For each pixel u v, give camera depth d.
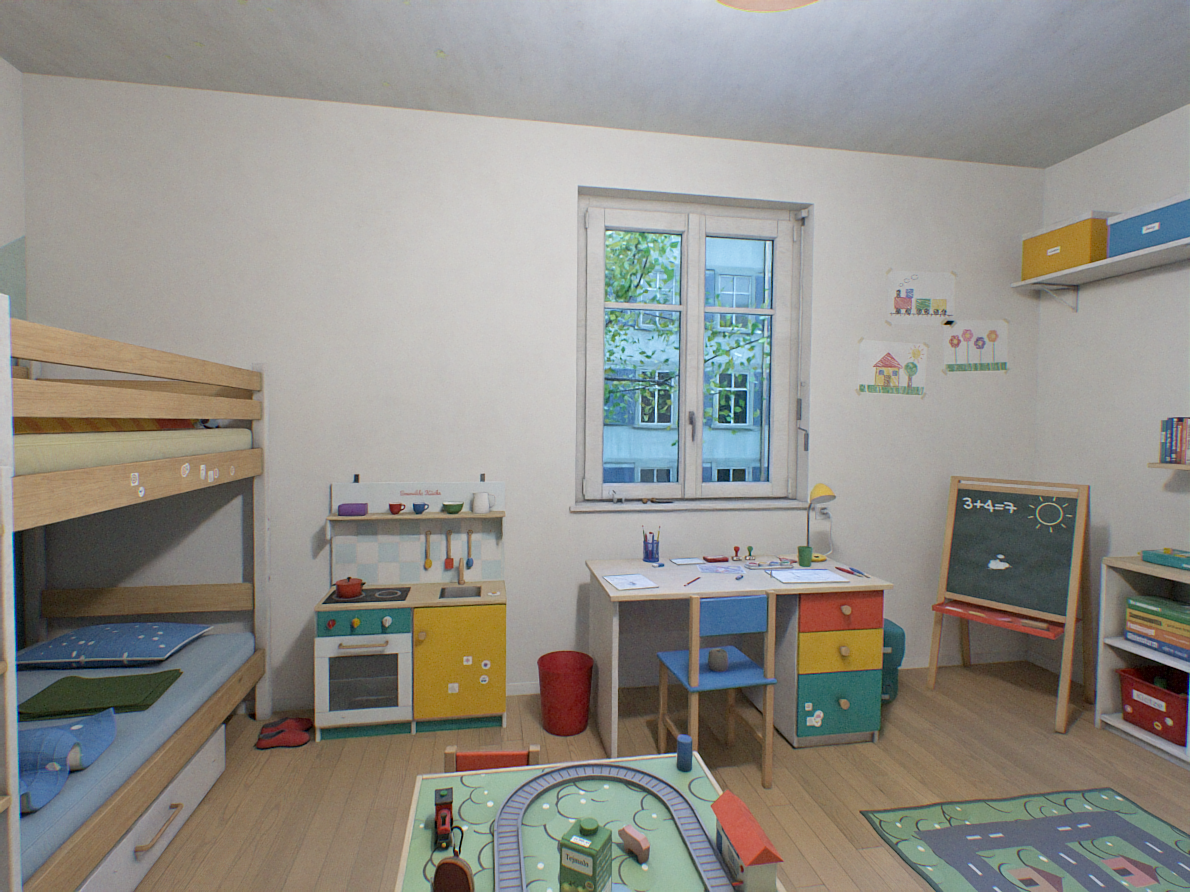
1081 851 1.988
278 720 2.722
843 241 3.323
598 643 2.736
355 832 2.056
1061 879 1.865
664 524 3.207
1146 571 2.602
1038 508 2.990
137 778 1.782
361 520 2.916
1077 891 1.818
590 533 3.141
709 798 1.485
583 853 1.019
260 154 2.806
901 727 2.804
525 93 2.763
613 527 3.160
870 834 2.069
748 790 2.311
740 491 3.383
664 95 2.769
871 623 2.612
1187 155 2.806
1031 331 3.548
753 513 3.292
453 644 2.695
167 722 2.010
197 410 2.147
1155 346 2.938
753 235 3.341
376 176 2.896
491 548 3.028
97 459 1.644
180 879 1.839
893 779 2.392
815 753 2.576
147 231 2.738
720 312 3.333
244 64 2.557
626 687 3.198
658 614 3.000
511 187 3.006
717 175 3.186
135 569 2.781
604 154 3.080
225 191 2.786
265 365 2.769
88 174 2.689
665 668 2.532
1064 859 1.951
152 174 2.733
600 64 2.534
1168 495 2.880
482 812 1.424
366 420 2.930
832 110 2.888
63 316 2.693
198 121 2.756
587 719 2.765
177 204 2.754
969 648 3.470
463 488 2.993
